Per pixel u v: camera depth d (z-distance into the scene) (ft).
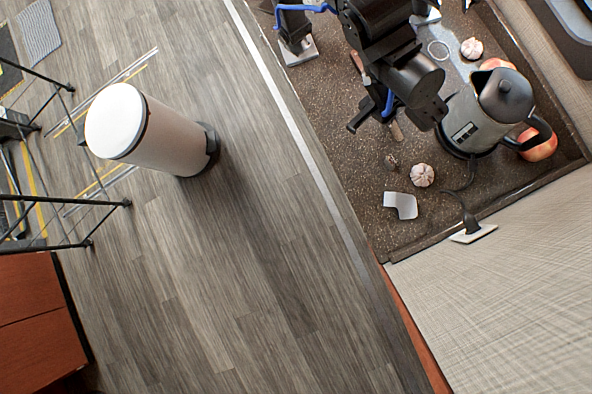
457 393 0.557
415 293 1.344
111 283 6.367
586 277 0.693
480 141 1.921
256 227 5.718
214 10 6.171
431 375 0.668
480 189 2.248
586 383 0.431
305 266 5.502
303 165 5.594
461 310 0.927
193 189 6.019
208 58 6.117
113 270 6.366
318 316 5.411
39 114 7.185
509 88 1.512
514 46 2.075
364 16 0.896
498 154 2.225
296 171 5.615
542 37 1.857
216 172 5.933
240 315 5.706
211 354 5.795
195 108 6.107
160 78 6.345
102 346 6.380
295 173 5.617
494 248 1.336
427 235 2.292
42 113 7.160
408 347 5.055
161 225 6.138
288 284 5.549
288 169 5.647
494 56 2.251
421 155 2.358
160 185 6.186
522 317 0.687
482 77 1.783
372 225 2.414
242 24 5.998
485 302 0.884
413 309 1.166
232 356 5.704
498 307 0.806
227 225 5.836
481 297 0.934
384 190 2.407
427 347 0.820
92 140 3.897
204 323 5.851
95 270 6.483
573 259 0.812
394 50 1.018
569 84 1.832
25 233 7.055
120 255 6.336
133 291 6.229
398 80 1.053
